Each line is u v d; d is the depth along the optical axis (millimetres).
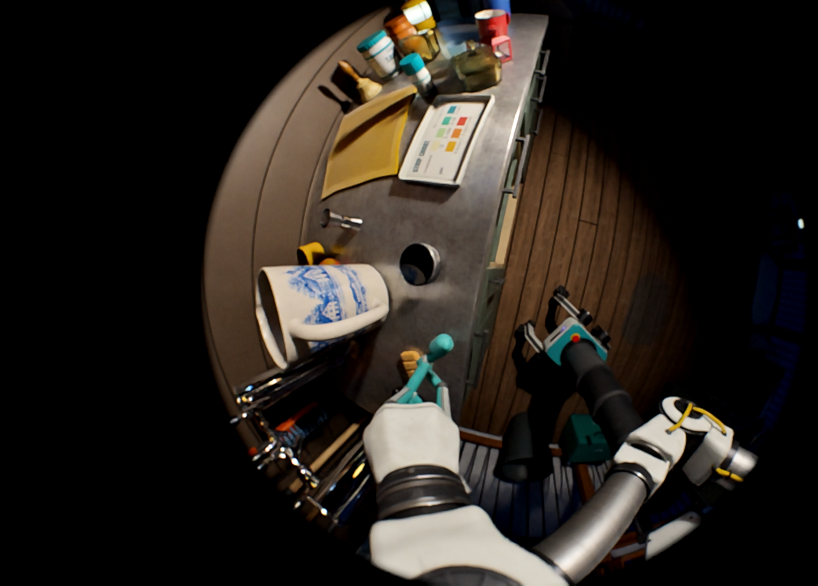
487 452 1243
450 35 225
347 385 383
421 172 288
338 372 381
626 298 1137
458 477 75
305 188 289
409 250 282
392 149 286
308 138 224
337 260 334
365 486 127
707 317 1061
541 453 882
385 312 249
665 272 1079
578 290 1166
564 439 1203
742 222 875
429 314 322
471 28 215
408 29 155
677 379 1154
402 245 312
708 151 843
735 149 507
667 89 657
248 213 141
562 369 905
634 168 1010
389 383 357
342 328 158
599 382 495
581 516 70
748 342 990
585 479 883
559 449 1229
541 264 1171
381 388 363
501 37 168
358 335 261
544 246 1156
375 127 283
